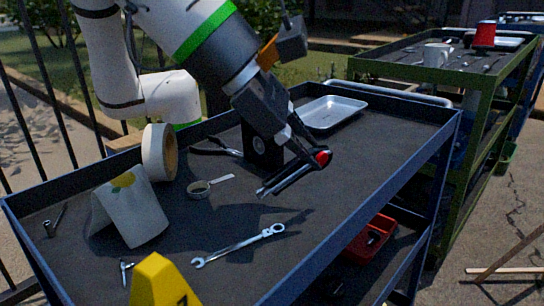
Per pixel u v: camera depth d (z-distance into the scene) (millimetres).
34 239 524
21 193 560
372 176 649
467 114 1703
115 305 409
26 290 1248
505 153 2331
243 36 394
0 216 1935
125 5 363
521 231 1647
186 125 1100
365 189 611
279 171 462
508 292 1337
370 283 836
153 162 599
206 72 399
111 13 762
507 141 2308
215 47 383
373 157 717
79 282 443
